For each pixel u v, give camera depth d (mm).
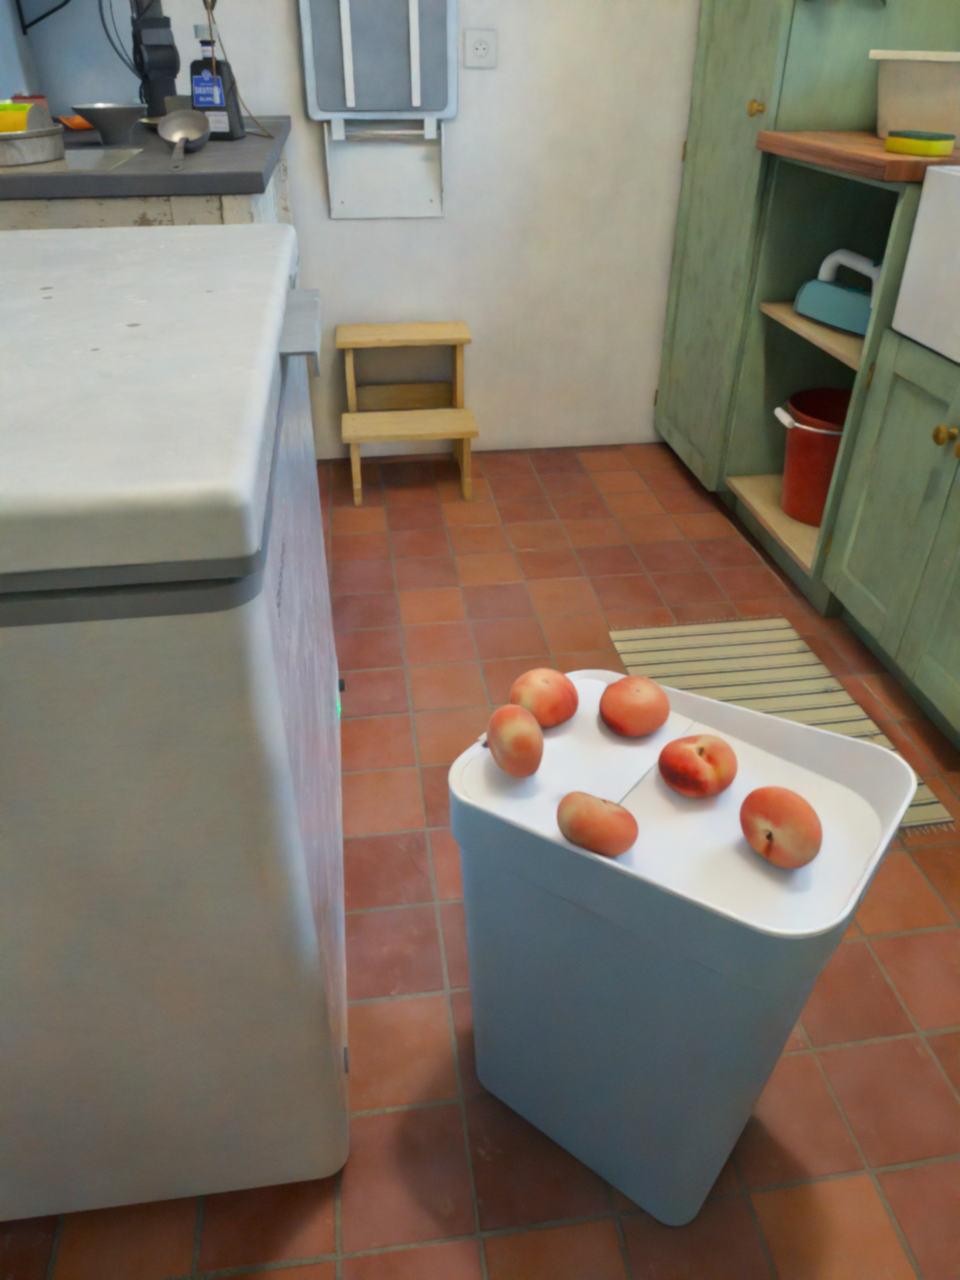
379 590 2055
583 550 2220
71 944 692
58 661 550
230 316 814
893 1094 1075
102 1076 793
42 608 527
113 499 501
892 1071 1099
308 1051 818
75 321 800
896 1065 1106
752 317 2087
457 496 2476
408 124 2224
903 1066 1104
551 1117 996
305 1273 914
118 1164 879
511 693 875
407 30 2079
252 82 2131
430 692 1737
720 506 2434
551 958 828
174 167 1239
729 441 2272
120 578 524
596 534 2292
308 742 844
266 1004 768
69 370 681
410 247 2392
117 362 698
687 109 2299
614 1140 926
